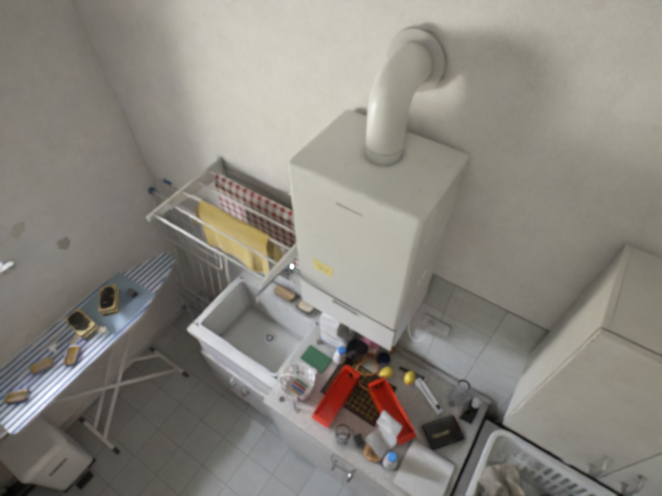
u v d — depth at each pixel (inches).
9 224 74.22
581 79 34.30
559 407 45.91
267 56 51.92
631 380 36.97
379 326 56.80
